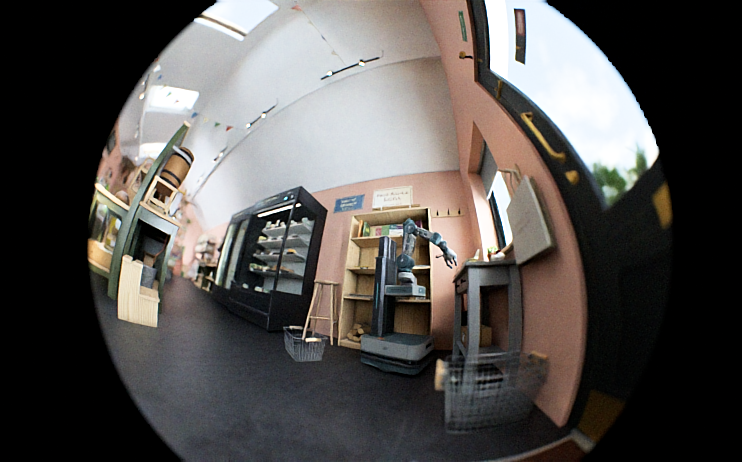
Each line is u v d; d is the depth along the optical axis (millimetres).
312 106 2160
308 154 2713
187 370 296
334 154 2639
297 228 2464
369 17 1010
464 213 2085
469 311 782
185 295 1612
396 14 928
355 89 1918
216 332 934
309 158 2758
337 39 1336
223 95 1927
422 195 2370
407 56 1407
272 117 2328
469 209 2051
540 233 479
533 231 532
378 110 2082
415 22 1001
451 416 449
